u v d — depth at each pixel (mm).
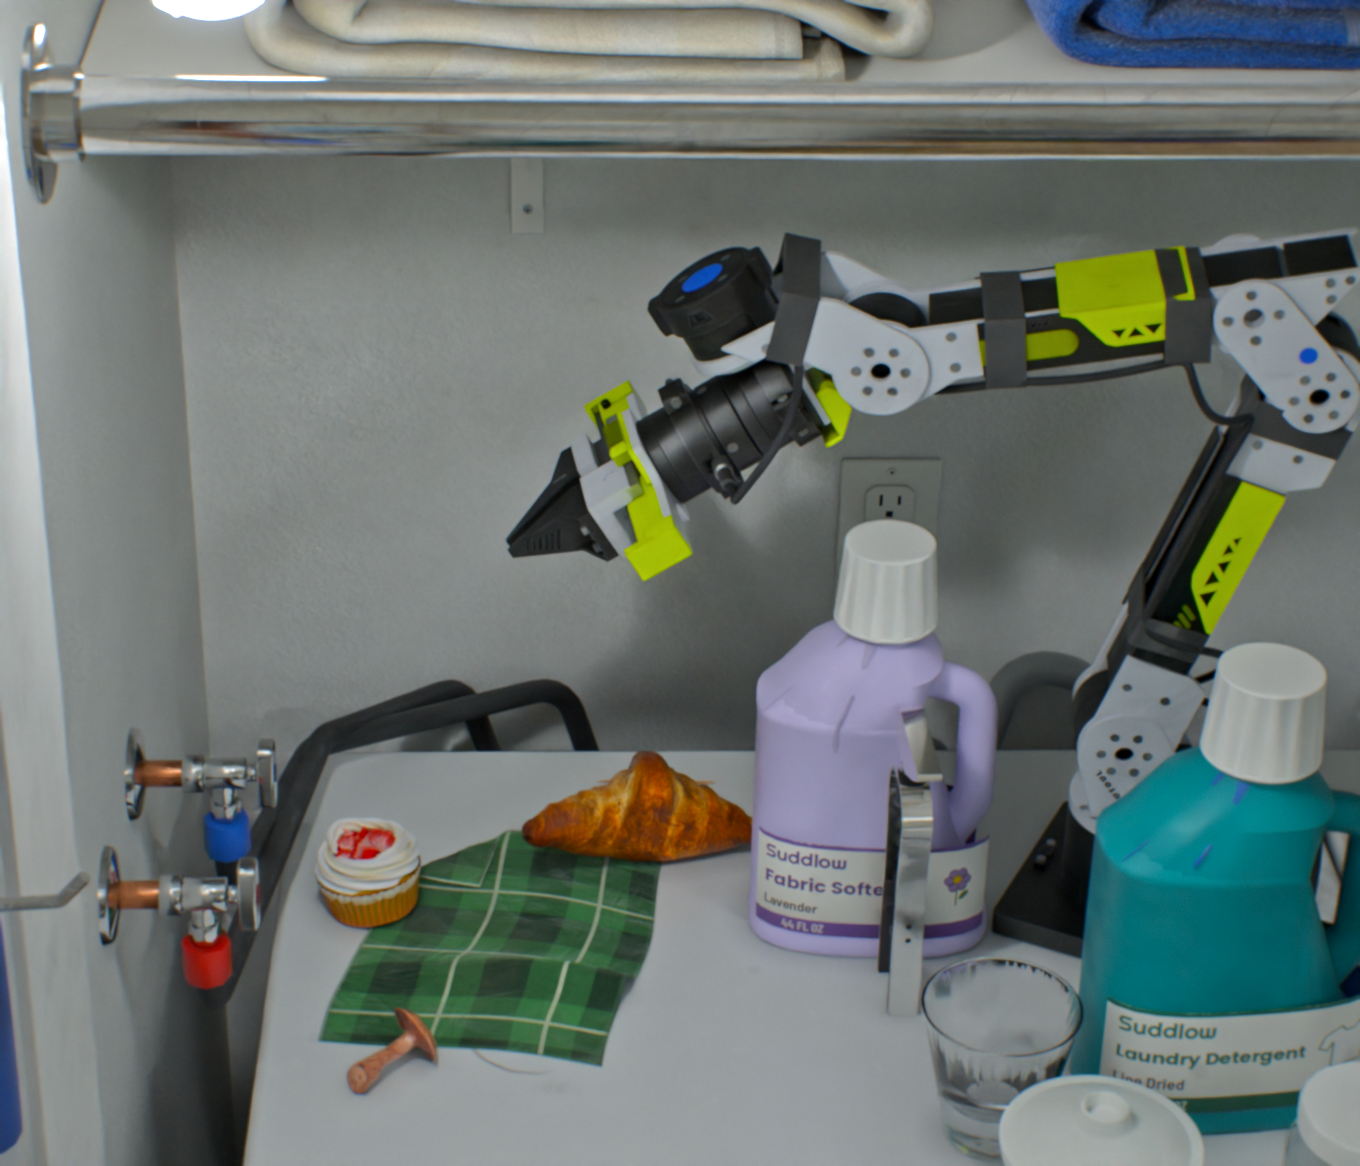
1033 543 2107
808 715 1782
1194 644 1783
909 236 1985
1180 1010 1681
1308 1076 1717
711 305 1695
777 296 1748
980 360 1703
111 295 1679
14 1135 958
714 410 1734
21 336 1044
